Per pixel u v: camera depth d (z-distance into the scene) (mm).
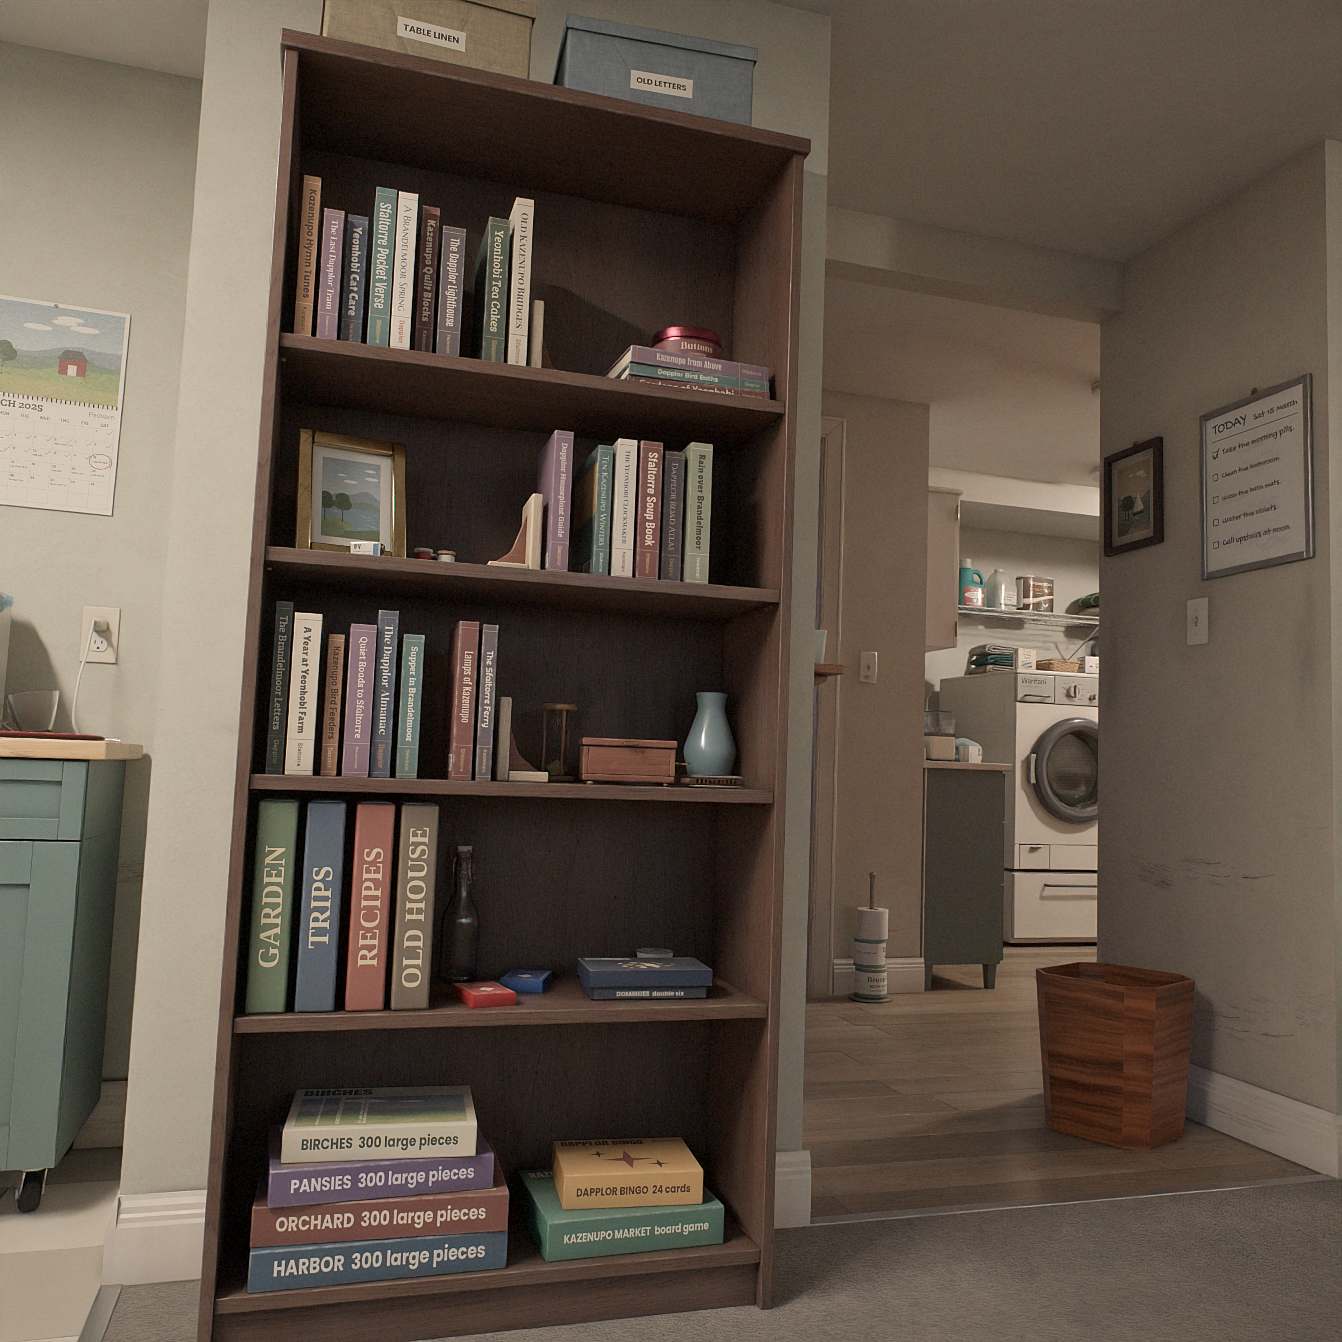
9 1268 1749
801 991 2068
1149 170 2738
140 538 2407
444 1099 1735
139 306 2439
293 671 1592
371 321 1669
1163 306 3057
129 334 2429
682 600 1806
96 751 1959
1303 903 2510
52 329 2381
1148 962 2962
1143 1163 2431
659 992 1745
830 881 4219
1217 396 2848
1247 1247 2002
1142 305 3138
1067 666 5830
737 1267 1714
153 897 1767
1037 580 6456
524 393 1767
